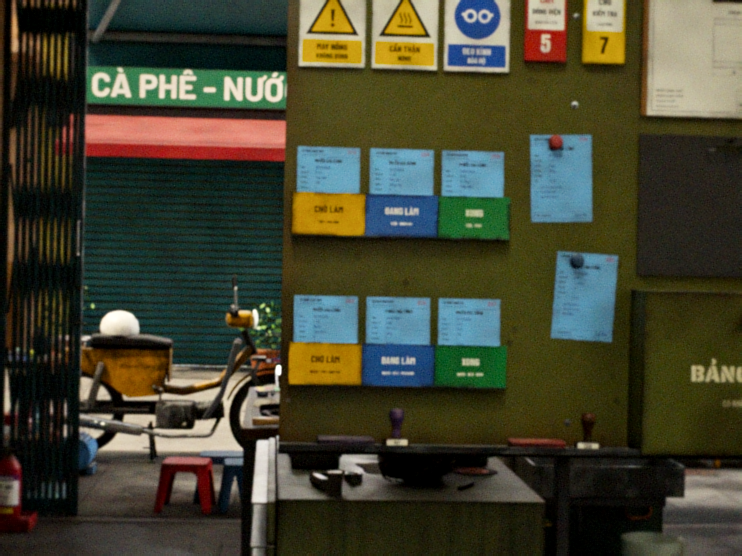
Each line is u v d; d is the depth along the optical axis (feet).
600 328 8.035
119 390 29.631
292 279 7.921
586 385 8.036
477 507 8.076
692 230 8.036
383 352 7.882
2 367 22.999
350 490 8.356
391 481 8.730
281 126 54.400
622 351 8.047
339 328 7.918
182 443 32.832
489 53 7.952
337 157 7.922
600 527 11.321
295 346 7.850
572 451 7.743
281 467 9.204
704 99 8.029
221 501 23.846
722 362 7.754
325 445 7.656
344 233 7.860
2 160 22.957
